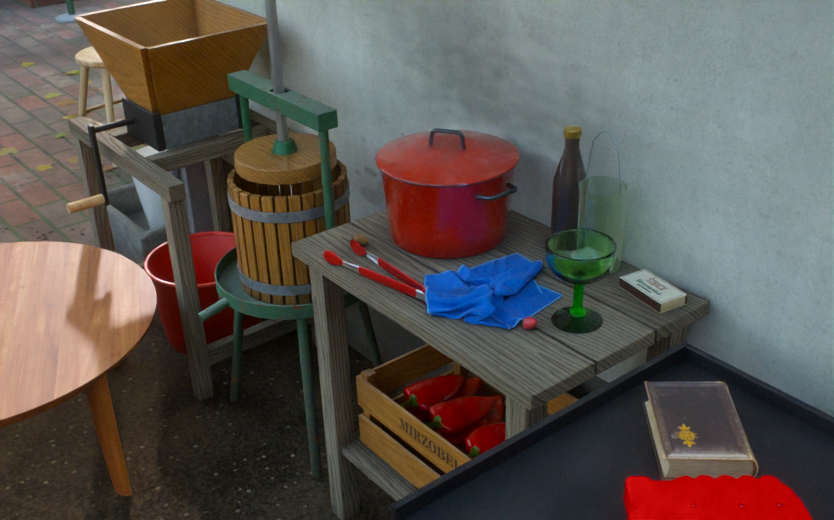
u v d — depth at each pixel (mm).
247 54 2616
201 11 2839
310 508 2374
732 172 1678
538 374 1591
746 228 1693
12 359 2301
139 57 2429
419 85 2297
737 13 1572
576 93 1908
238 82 2324
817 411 1443
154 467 2526
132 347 2330
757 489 1274
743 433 1381
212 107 2701
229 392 2803
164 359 2962
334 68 2563
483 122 2157
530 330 1707
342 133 2636
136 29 2768
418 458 2058
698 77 1671
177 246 2536
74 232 3746
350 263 1898
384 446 2145
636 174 1853
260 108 2960
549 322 1727
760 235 1675
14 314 2481
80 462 2553
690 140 1727
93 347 2335
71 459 2565
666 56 1709
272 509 2375
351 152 2631
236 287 2429
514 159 1928
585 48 1852
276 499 2406
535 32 1942
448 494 1349
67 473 2516
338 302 2063
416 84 2305
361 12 2387
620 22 1766
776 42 1534
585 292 1816
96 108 4444
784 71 1539
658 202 1832
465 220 1894
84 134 2817
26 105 5072
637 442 1433
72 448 2604
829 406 1676
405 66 2317
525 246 1981
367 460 2186
